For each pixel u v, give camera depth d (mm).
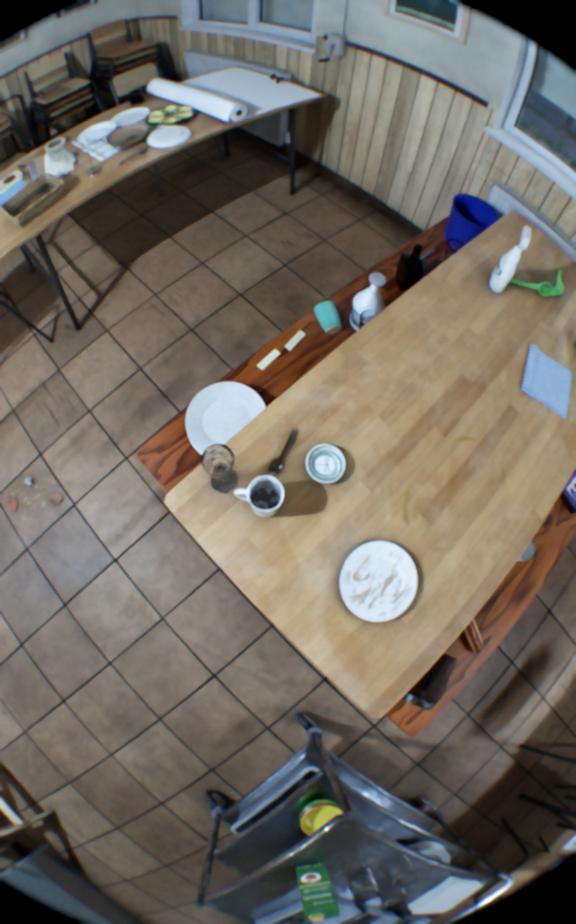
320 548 1024
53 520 1763
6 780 1362
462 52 994
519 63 832
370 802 986
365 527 1040
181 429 1402
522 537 1035
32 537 1737
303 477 1073
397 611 966
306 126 2146
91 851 1268
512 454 1102
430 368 1171
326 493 1063
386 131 1782
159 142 1467
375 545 1012
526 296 1277
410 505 1057
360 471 1080
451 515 1051
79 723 1505
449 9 695
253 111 1584
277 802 1245
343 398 1137
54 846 1247
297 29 1495
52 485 1809
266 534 1032
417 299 1243
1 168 2356
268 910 613
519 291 1281
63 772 1418
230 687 1584
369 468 1083
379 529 1039
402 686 926
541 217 1438
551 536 1315
